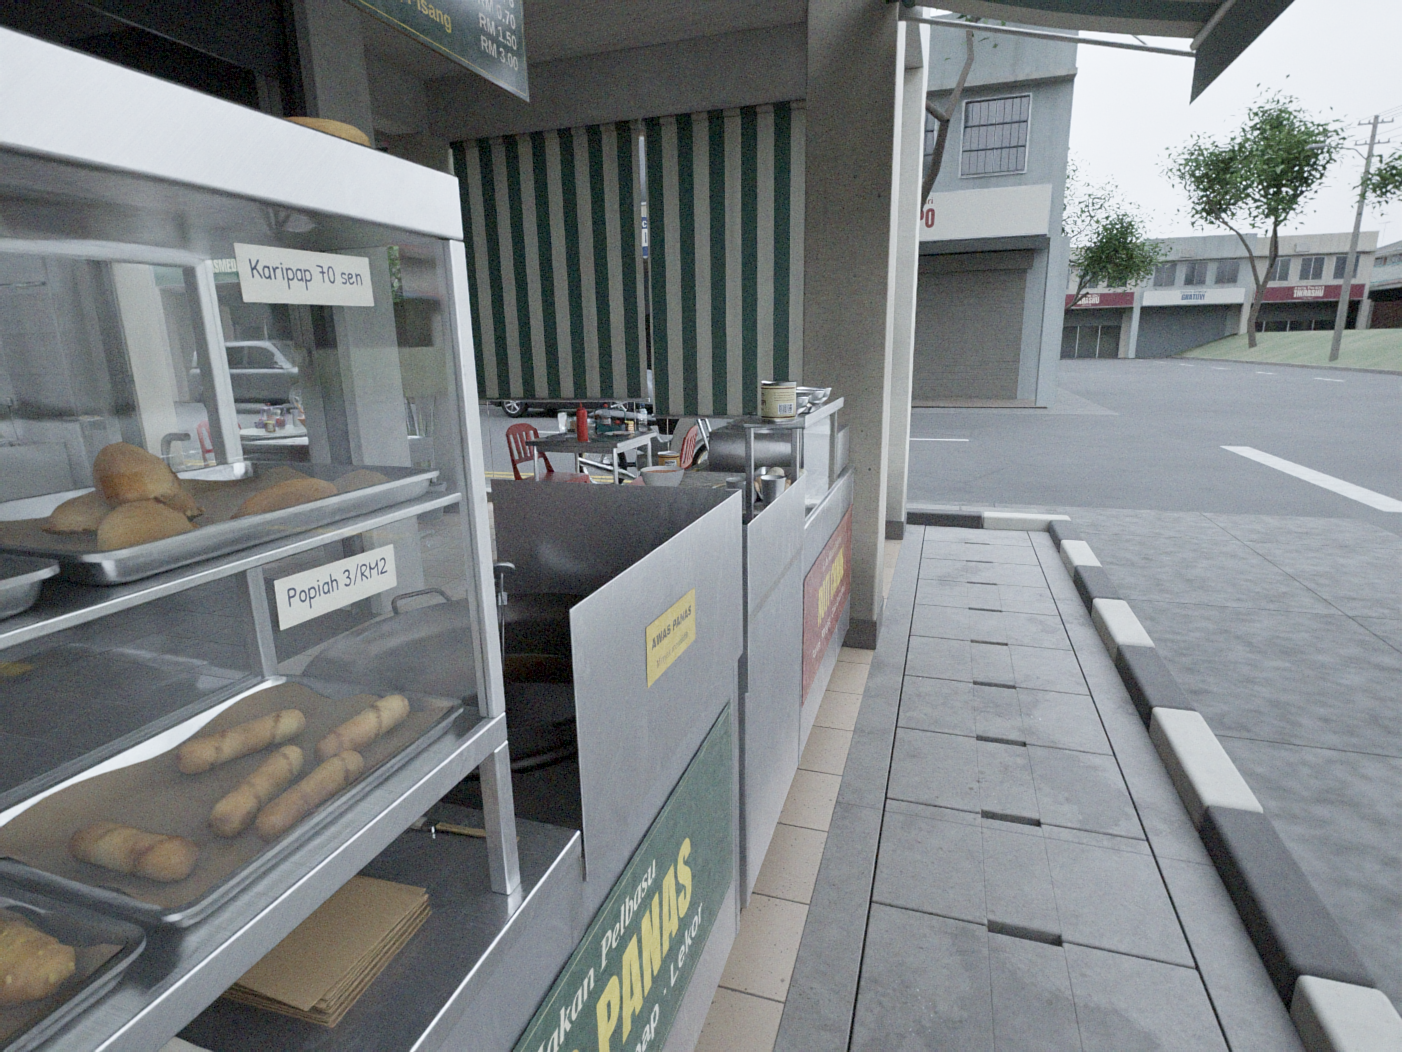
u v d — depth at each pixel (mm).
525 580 1598
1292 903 1702
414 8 1552
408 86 5595
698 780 1260
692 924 1274
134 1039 387
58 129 331
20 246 548
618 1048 984
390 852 802
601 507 1500
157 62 3795
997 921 1803
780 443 2866
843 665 3242
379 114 5334
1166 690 2745
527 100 1970
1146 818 2172
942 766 2460
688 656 1153
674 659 1089
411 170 545
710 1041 1503
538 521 1554
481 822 850
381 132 5970
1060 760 2480
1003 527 5515
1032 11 2519
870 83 2883
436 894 739
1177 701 2661
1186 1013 1544
